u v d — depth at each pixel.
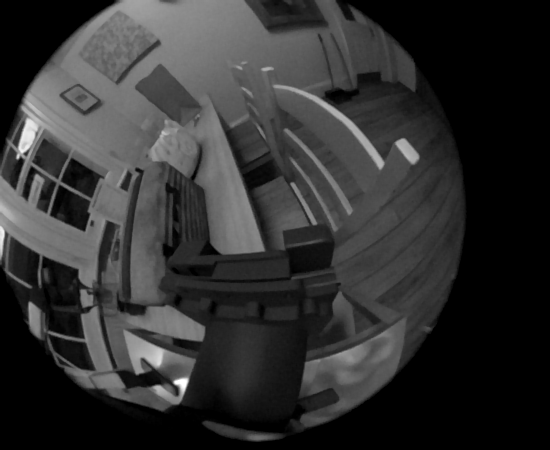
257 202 0.633
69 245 0.577
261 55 0.827
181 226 0.245
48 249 0.393
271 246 0.530
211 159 0.424
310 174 1.013
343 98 1.045
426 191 0.367
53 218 0.482
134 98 0.925
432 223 0.283
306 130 1.171
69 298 0.178
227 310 0.051
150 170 0.266
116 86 0.733
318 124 0.197
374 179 0.120
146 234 0.194
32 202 0.286
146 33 0.390
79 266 0.622
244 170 0.807
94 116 0.676
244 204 0.305
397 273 0.421
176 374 0.197
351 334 0.343
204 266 0.059
